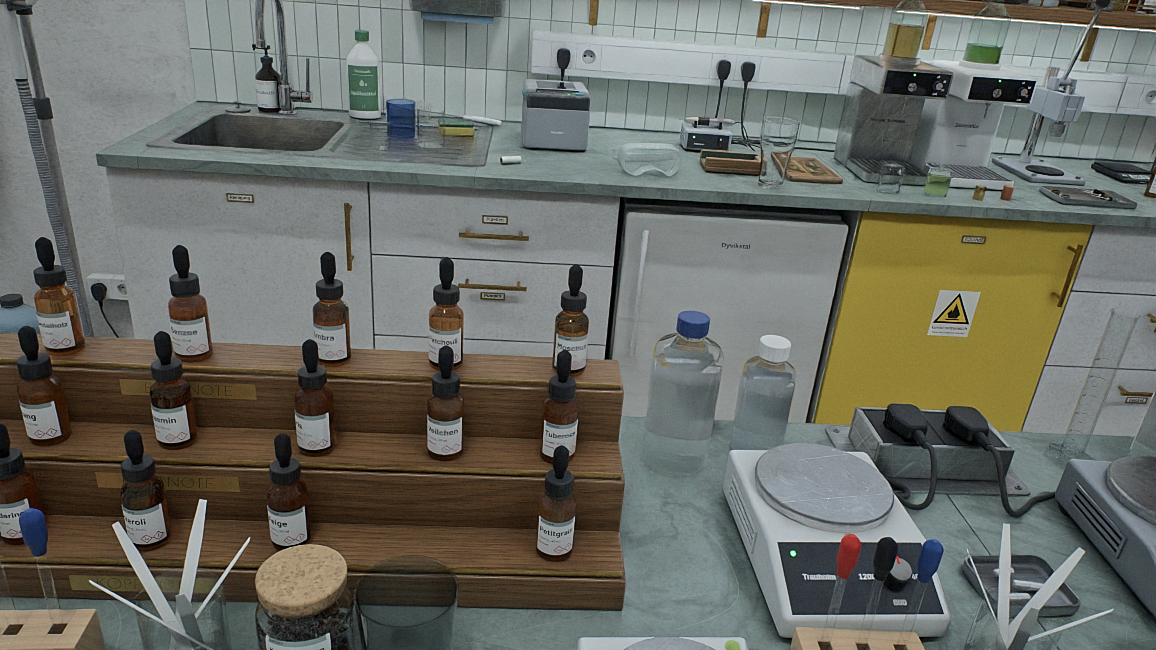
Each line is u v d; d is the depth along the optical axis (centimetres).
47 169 212.1
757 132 255.6
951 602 77.2
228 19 234.8
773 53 239.4
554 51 236.4
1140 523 80.3
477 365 81.2
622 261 210.1
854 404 230.2
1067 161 259.0
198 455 73.9
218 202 197.4
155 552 70.4
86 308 235.7
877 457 93.0
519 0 236.2
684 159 224.3
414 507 75.2
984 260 213.1
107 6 232.8
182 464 72.6
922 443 90.7
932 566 60.6
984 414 233.6
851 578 72.4
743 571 78.9
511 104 248.6
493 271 208.2
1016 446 103.1
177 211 197.9
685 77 241.2
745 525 80.0
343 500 74.5
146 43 237.5
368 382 77.0
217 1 232.7
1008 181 220.3
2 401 76.1
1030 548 85.2
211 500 73.9
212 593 60.3
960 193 213.4
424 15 230.5
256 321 211.1
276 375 76.7
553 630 70.5
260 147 236.3
